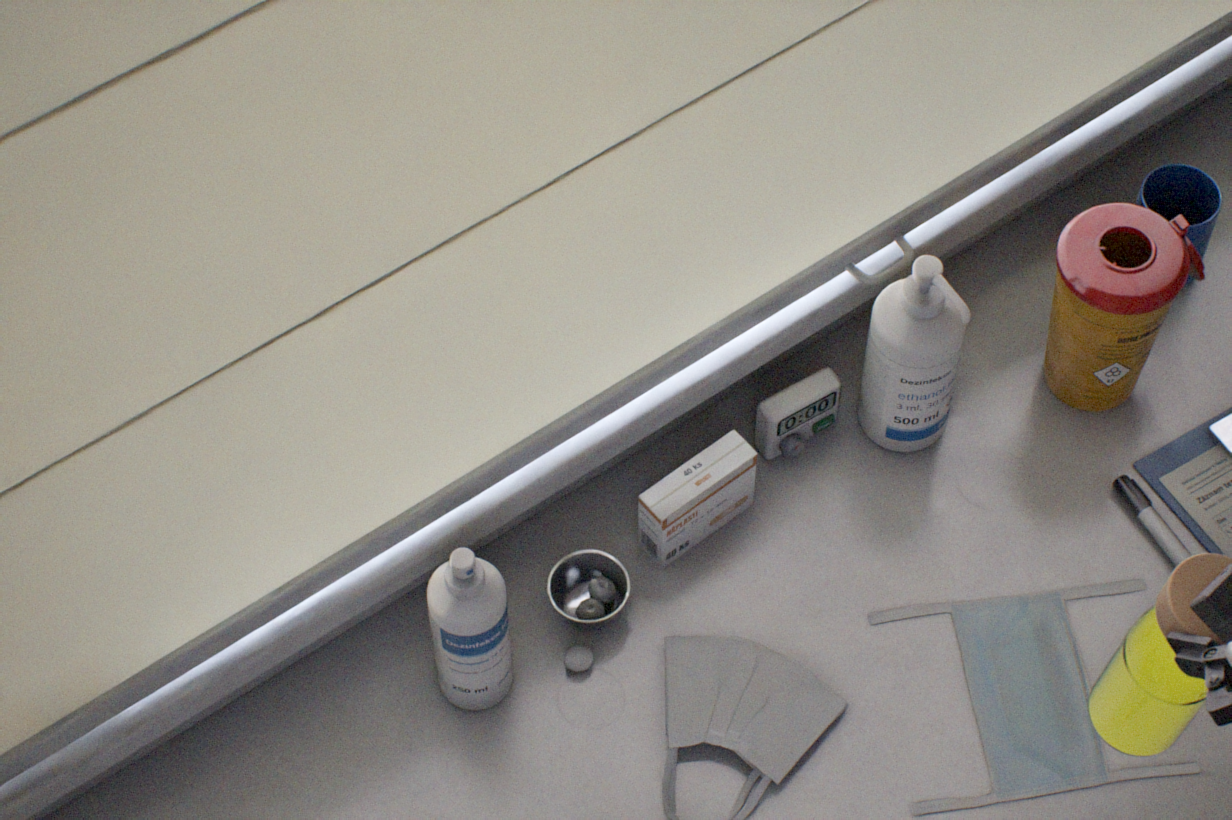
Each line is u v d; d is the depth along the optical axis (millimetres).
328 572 1767
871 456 1963
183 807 1800
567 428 1835
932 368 1862
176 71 1300
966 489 1946
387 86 1421
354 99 1411
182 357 1487
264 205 1430
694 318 1853
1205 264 2065
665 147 1654
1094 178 2115
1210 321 2034
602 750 1824
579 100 1553
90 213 1340
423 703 1845
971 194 1975
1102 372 1929
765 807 1800
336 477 1696
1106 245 1930
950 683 1854
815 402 1924
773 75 1673
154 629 1691
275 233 1456
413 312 1607
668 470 1956
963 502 1940
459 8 1411
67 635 1628
